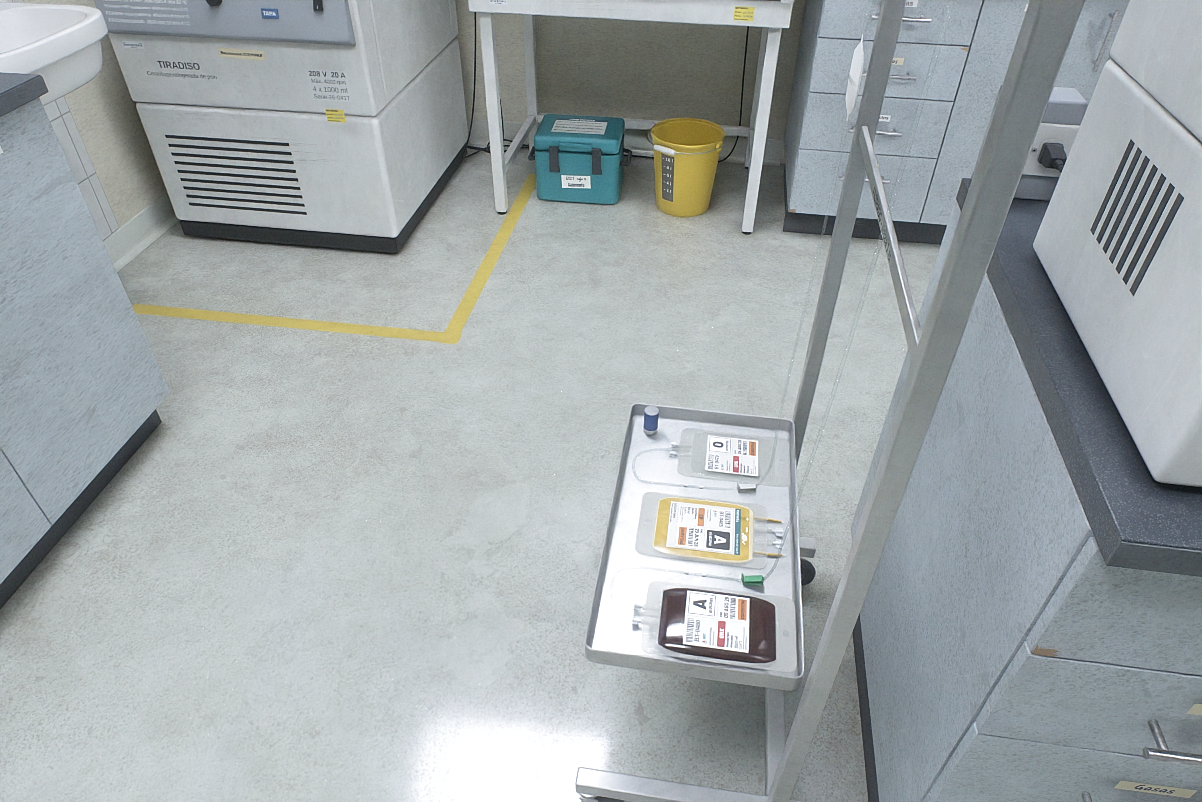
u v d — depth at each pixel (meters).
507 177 3.230
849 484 1.929
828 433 2.069
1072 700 0.831
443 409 2.127
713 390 2.199
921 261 2.749
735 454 1.360
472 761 1.402
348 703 1.483
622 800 1.301
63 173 1.591
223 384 2.199
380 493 1.892
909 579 1.219
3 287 1.481
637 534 1.230
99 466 1.778
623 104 3.302
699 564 1.186
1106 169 0.816
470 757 1.408
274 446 2.012
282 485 1.908
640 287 2.601
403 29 2.542
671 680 1.526
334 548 1.764
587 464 1.973
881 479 0.734
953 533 1.045
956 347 0.629
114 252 2.657
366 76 2.333
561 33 3.156
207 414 2.103
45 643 1.571
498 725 1.454
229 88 2.421
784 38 3.042
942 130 2.519
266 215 2.699
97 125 2.527
